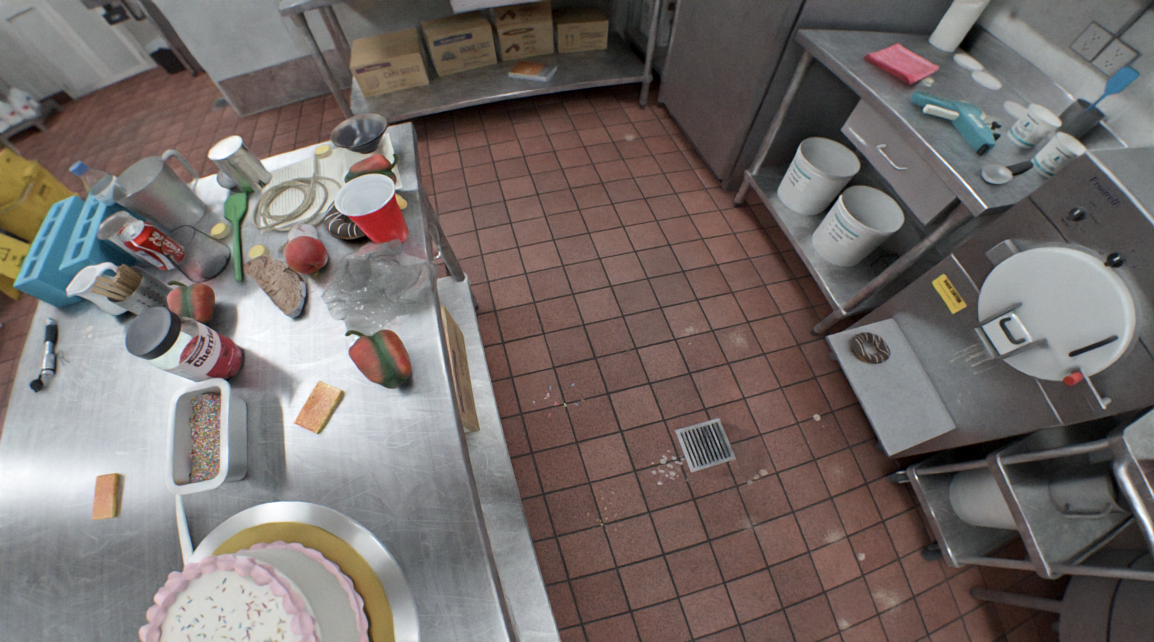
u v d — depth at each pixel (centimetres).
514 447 142.5
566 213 187.6
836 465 138.4
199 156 216.1
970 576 118.6
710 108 167.4
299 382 59.2
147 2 199.9
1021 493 87.3
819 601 118.7
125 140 231.5
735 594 120.9
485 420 122.7
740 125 151.8
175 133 229.7
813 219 157.2
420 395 58.5
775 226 185.7
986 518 103.3
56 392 57.6
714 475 138.0
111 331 63.1
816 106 147.4
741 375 153.7
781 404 148.7
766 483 136.4
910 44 109.8
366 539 39.8
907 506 131.0
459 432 56.8
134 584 45.0
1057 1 79.6
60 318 64.5
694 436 144.1
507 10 180.5
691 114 184.5
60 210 65.8
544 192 193.6
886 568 122.1
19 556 44.8
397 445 55.3
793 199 154.8
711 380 152.9
